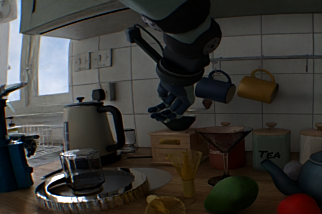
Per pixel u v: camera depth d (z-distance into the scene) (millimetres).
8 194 444
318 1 638
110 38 885
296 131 854
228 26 804
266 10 731
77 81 957
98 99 889
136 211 427
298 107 833
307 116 835
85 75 943
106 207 421
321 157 406
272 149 642
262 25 786
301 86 815
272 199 489
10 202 406
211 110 886
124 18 716
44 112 1136
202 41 292
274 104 844
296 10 729
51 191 492
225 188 396
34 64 1117
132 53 885
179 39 272
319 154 418
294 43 784
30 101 1168
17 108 1178
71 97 982
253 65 824
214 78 857
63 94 1109
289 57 759
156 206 400
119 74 915
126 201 452
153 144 711
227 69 841
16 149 466
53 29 659
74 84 964
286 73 815
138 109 935
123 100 938
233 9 716
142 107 930
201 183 578
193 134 699
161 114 456
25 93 1143
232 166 684
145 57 880
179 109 454
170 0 196
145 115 936
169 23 227
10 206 388
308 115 834
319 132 625
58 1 576
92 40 901
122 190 460
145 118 939
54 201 388
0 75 1303
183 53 305
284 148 652
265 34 794
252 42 805
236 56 826
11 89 437
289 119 848
